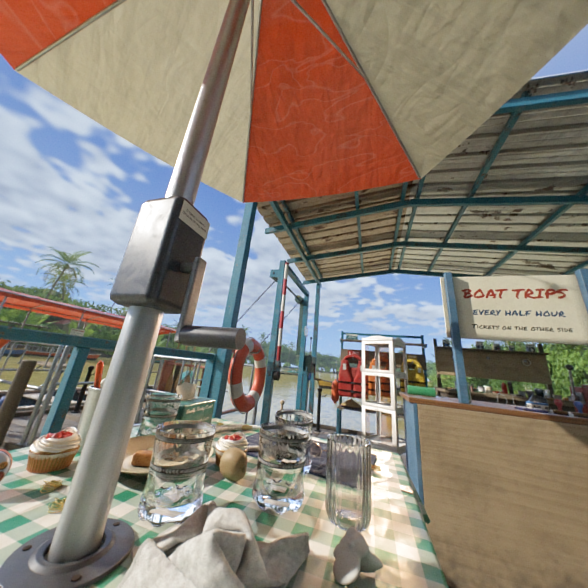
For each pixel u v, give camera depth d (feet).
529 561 3.445
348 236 12.103
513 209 8.975
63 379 2.965
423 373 12.179
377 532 1.049
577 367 34.330
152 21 3.081
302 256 12.539
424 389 5.439
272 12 3.111
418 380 12.118
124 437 0.882
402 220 10.905
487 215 9.565
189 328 0.915
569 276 4.565
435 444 4.201
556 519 3.503
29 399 14.529
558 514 3.513
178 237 1.051
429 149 3.901
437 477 4.047
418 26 2.796
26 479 1.174
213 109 1.420
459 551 3.683
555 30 2.423
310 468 1.606
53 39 3.116
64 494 1.088
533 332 4.439
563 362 38.018
